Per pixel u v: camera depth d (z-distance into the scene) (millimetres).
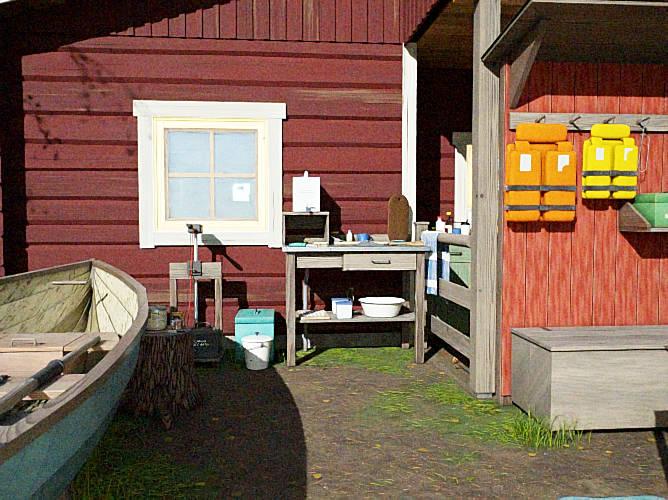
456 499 2223
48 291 3403
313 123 4747
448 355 4550
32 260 4590
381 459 2585
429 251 4384
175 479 2390
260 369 4129
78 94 4563
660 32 3019
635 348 2799
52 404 1298
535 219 3149
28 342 2757
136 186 4639
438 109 5564
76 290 3578
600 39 3085
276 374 4002
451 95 5570
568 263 3298
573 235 3293
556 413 2794
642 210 3179
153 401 3130
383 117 4804
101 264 3562
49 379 2106
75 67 4551
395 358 4457
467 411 3227
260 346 4093
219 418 3116
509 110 3222
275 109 4689
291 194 4760
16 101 4521
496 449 2698
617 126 3184
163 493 2272
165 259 4686
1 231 4398
